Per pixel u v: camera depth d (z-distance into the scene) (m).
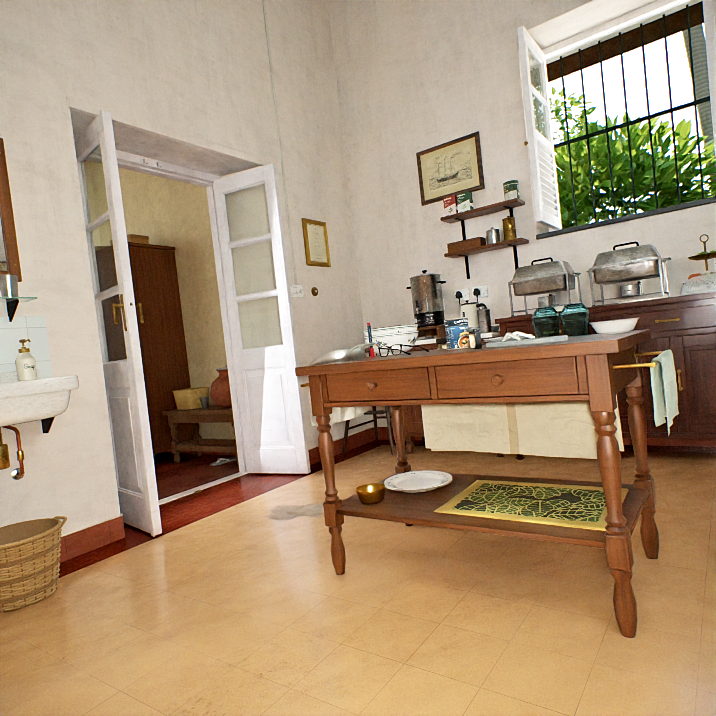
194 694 1.308
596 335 1.707
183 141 3.053
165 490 3.465
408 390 1.652
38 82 2.441
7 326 2.246
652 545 1.741
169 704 1.281
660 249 3.140
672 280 3.118
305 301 3.840
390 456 3.722
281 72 3.826
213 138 3.257
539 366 1.410
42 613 1.859
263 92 3.655
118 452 2.771
